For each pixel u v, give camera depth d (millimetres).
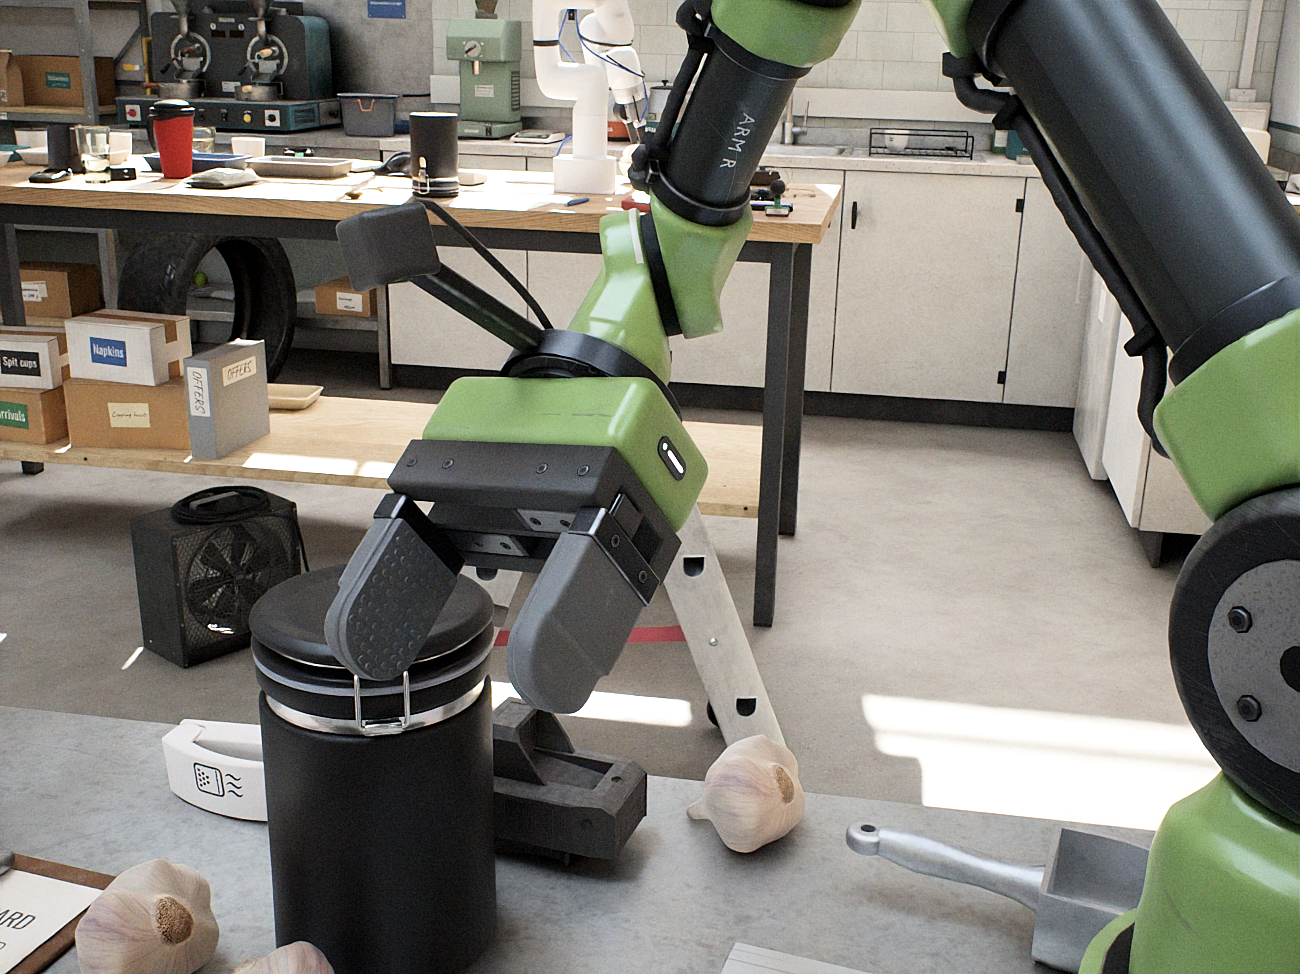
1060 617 3312
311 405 3848
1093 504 4130
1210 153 330
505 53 4953
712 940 688
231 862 741
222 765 768
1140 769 2628
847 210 4705
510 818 739
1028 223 4622
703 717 2781
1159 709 2867
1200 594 317
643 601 471
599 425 468
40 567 3444
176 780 796
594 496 451
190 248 4545
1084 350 4591
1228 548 309
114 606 3228
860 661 3050
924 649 3118
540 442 479
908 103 5076
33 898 697
